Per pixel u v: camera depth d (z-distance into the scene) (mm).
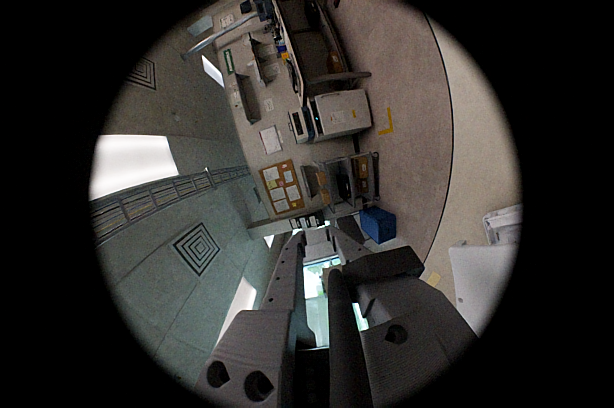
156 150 700
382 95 895
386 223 1359
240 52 1075
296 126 1301
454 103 69
